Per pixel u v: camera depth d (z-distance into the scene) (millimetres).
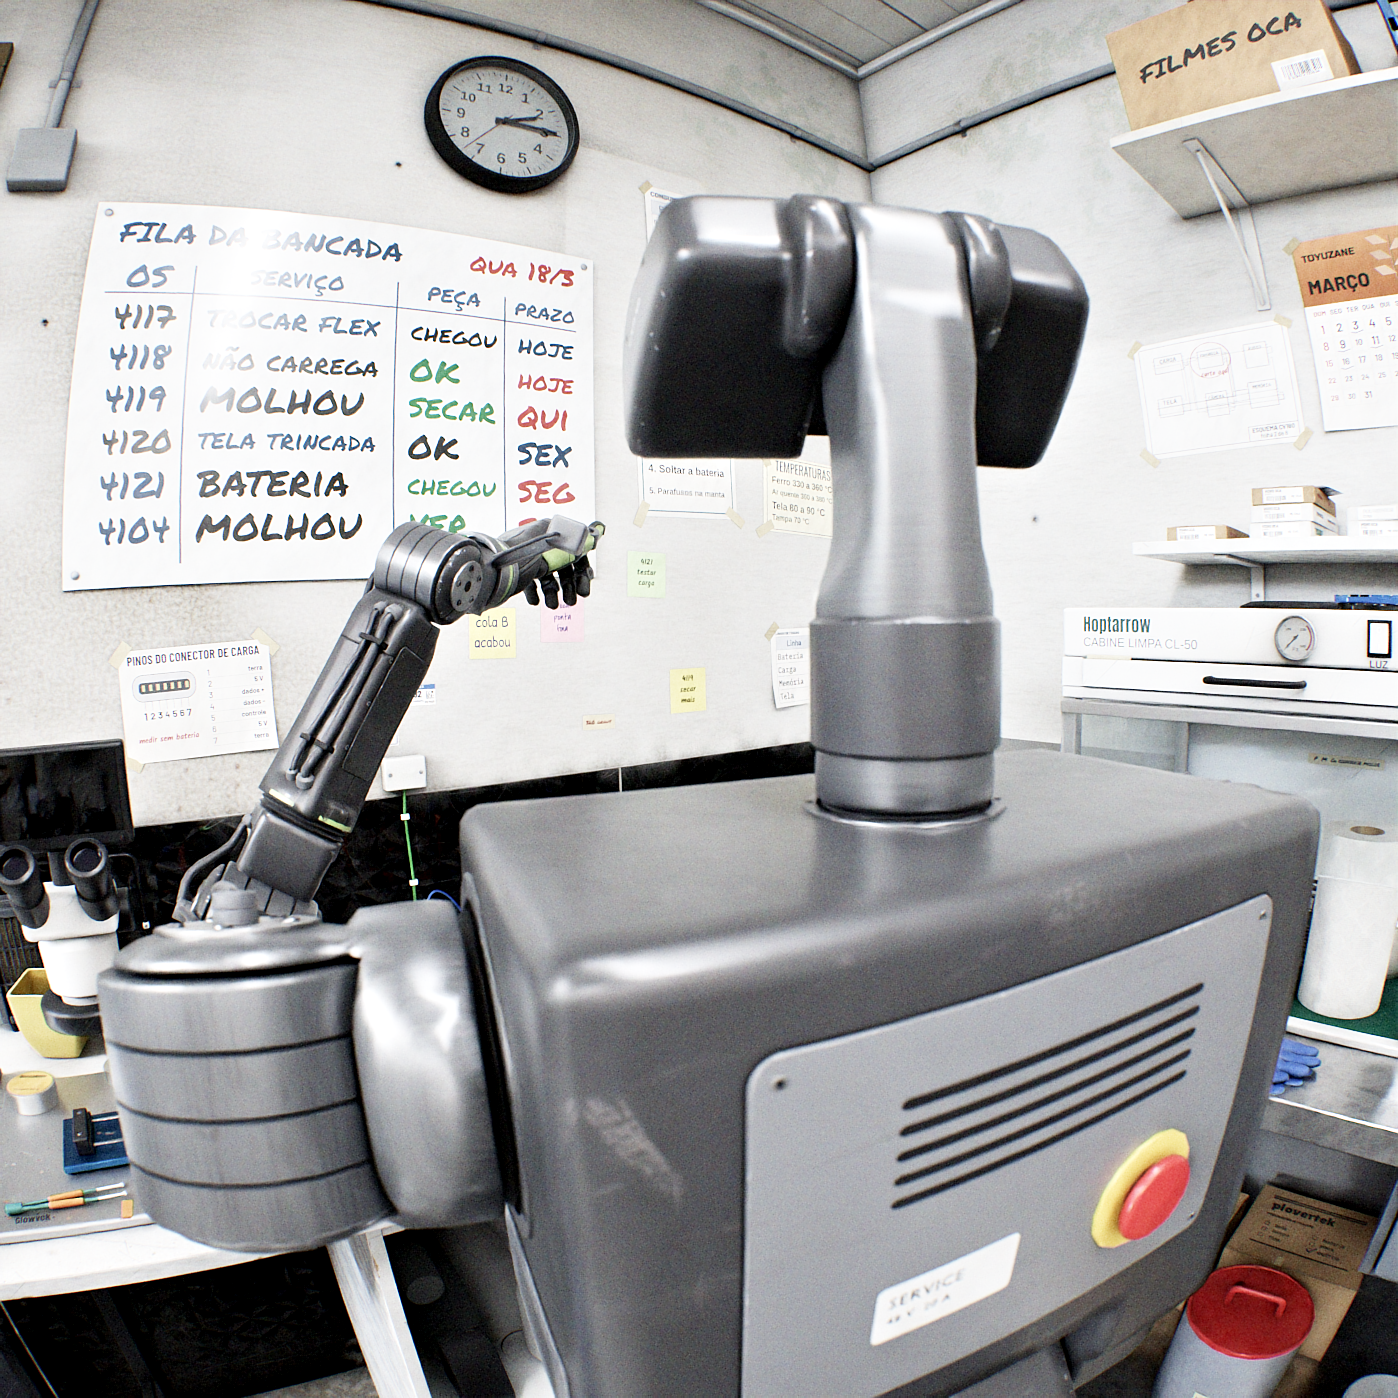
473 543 581
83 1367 809
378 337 1081
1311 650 689
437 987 214
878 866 208
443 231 1123
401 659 552
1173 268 1157
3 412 786
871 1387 189
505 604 1243
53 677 864
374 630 546
